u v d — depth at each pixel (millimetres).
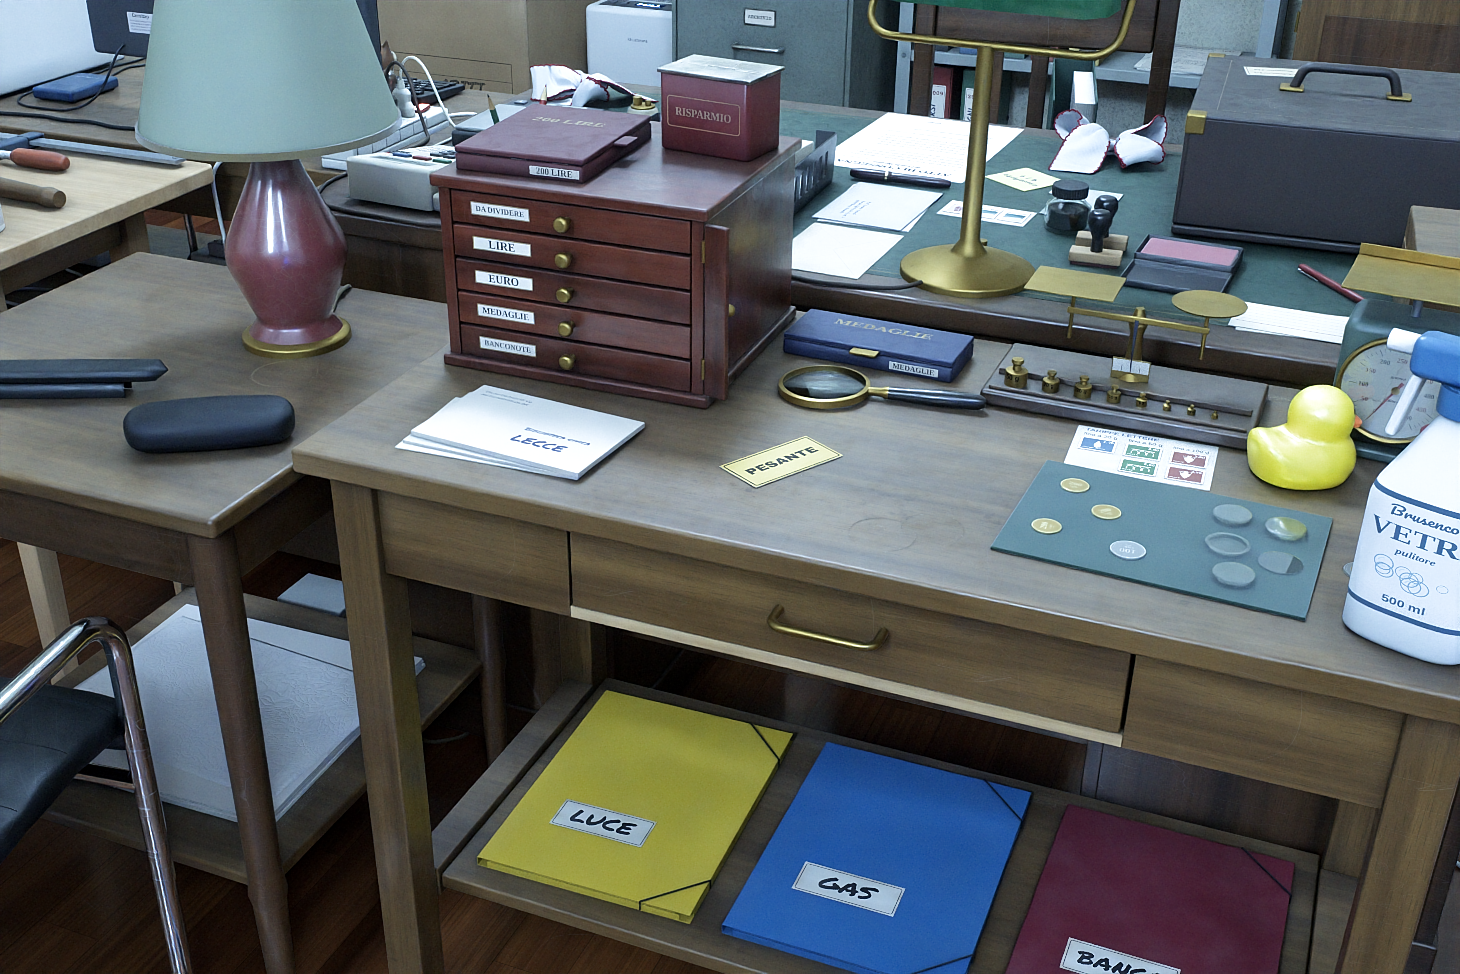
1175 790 1850
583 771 1815
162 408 1517
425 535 1425
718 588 1321
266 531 1534
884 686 1302
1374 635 1134
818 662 1315
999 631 1234
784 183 1593
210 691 1942
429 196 1914
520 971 1850
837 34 3778
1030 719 1261
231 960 1861
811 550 1250
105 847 2034
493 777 1807
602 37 4283
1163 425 1432
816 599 1288
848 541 1263
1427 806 1150
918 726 2282
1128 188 2047
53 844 2038
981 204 1714
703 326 1448
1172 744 1221
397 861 1620
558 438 1402
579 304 1486
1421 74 1995
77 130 2392
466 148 1478
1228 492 1344
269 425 1518
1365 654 1126
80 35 2674
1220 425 1417
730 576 1311
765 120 1529
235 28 1524
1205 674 1184
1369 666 1113
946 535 1273
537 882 1667
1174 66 3832
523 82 4179
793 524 1287
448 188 1484
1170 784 1849
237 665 1519
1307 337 1597
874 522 1291
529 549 1385
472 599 2003
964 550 1252
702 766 1825
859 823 1739
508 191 1454
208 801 1758
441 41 4221
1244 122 1792
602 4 4263
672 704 1953
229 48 1527
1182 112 4163
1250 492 1344
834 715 2304
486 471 1365
